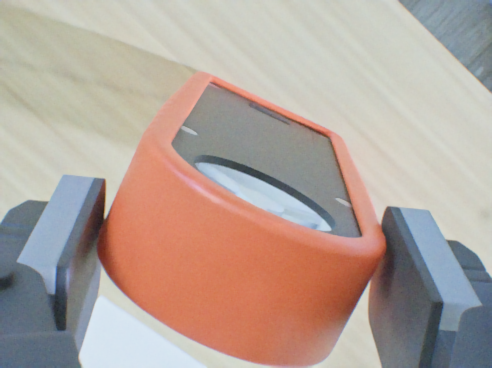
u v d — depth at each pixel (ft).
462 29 3.481
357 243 0.418
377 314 0.481
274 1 0.724
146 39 0.736
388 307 0.456
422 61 0.731
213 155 0.479
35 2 0.732
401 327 0.424
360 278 0.422
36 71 0.746
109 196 0.769
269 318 0.401
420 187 0.756
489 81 3.525
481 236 0.765
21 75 0.747
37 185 0.769
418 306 0.397
